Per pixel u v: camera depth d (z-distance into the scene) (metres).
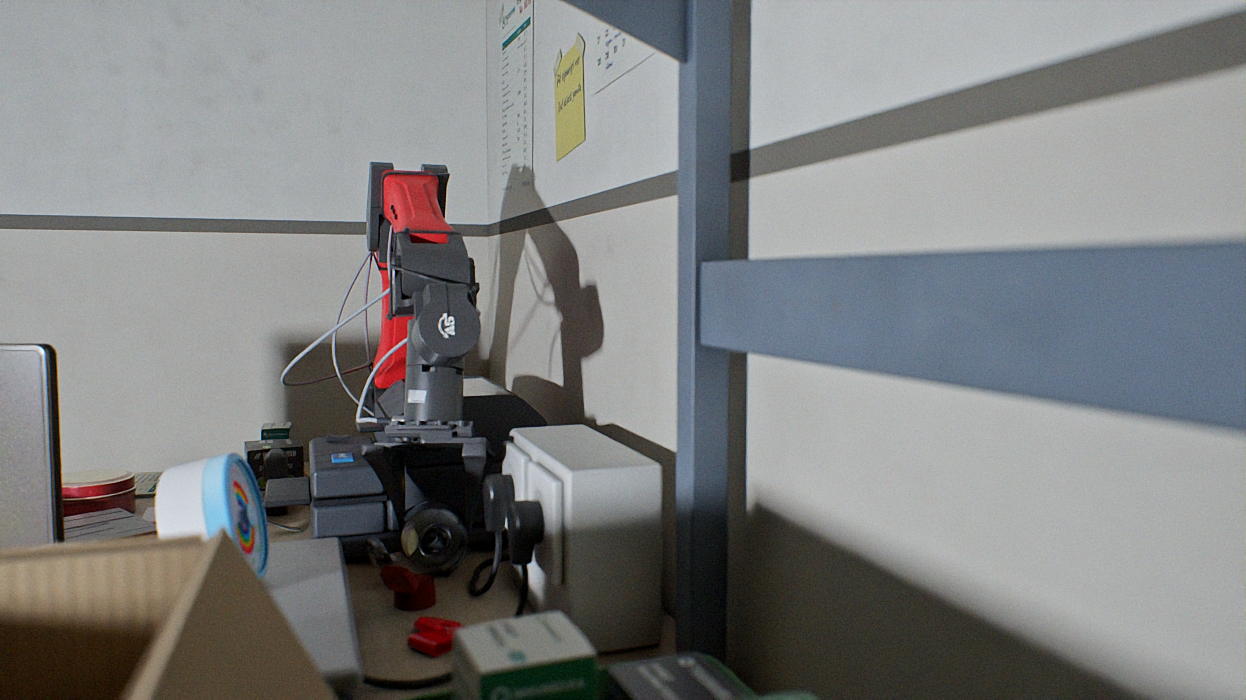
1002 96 0.416
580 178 1.040
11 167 1.311
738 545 0.679
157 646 0.285
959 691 0.452
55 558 0.388
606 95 0.947
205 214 1.402
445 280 0.885
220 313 1.417
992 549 0.428
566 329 1.107
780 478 0.617
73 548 0.394
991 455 0.427
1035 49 0.397
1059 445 0.389
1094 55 0.367
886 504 0.505
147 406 1.390
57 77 1.324
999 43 0.417
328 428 1.483
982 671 0.436
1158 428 0.343
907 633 0.490
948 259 0.389
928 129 0.465
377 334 1.500
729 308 0.588
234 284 1.422
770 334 0.538
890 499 0.502
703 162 0.627
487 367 1.567
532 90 1.236
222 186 1.407
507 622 0.491
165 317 1.391
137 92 1.360
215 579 0.351
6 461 0.796
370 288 1.492
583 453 0.755
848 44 0.531
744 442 0.666
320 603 0.648
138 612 0.399
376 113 1.479
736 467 0.679
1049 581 0.395
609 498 0.699
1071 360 0.328
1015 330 0.353
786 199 0.602
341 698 0.550
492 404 0.965
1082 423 0.377
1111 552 0.365
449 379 0.865
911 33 0.476
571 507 0.690
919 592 0.480
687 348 0.641
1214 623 0.324
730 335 0.588
